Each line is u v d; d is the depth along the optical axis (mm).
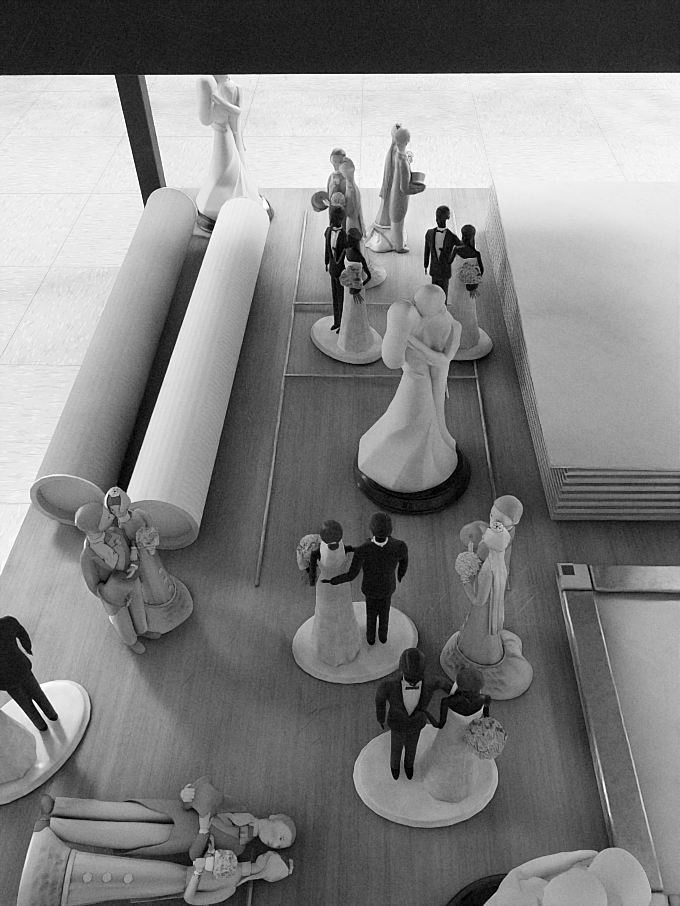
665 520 790
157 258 1029
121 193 1678
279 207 1275
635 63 488
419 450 769
